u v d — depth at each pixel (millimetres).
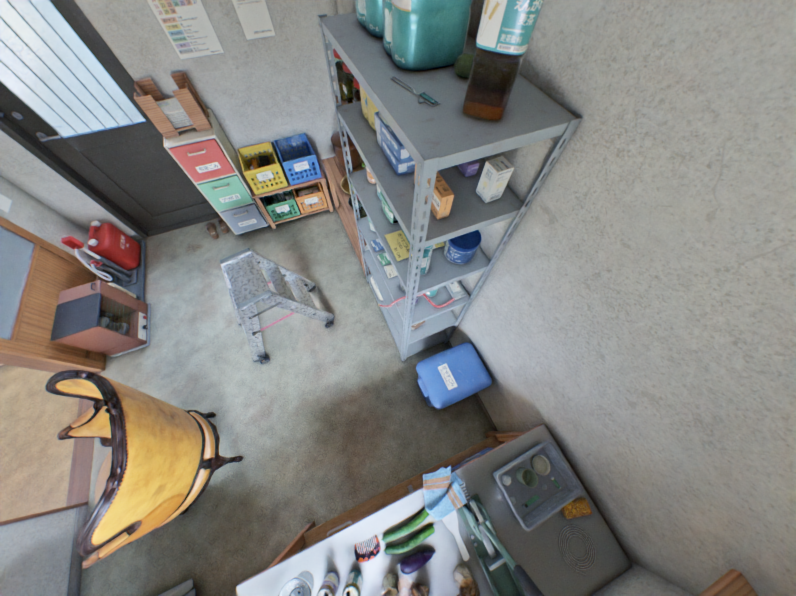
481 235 1206
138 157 2244
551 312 961
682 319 587
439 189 792
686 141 482
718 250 494
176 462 1207
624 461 887
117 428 929
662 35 464
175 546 1626
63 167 2061
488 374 1590
